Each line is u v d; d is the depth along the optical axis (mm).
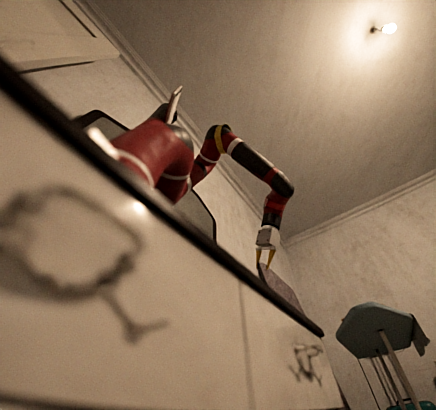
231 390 213
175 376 169
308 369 423
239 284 355
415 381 1436
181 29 1454
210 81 1695
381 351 1227
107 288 160
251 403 230
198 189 1516
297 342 448
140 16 1391
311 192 2503
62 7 875
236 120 1916
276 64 1618
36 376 99
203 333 224
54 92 780
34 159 159
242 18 1418
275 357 330
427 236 2027
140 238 165
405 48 1521
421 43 1491
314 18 1415
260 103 1819
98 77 1108
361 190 2498
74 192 133
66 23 836
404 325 870
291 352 394
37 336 109
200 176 862
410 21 1400
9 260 115
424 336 833
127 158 334
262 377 272
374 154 2169
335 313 2141
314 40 1507
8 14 571
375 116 1897
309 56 1580
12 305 106
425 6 1332
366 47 1529
